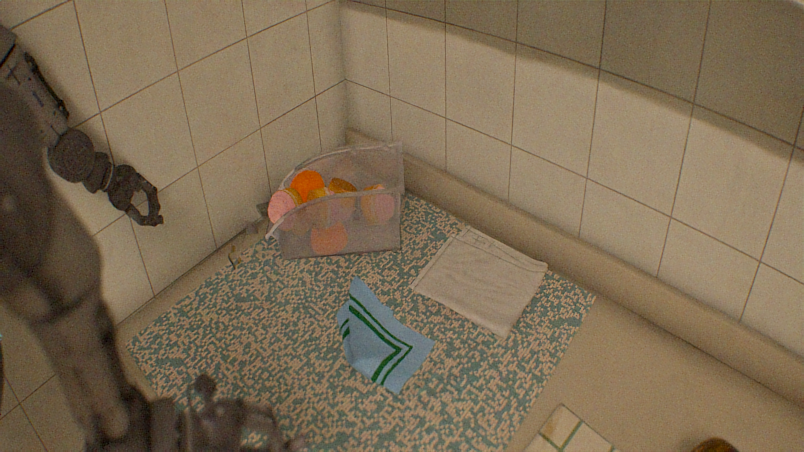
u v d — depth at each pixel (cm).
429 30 90.9
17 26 56.8
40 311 26.5
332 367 75.6
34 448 73.7
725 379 68.7
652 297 76.5
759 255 63.2
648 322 78.4
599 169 77.7
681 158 67.2
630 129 71.4
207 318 83.7
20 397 69.9
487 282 86.6
